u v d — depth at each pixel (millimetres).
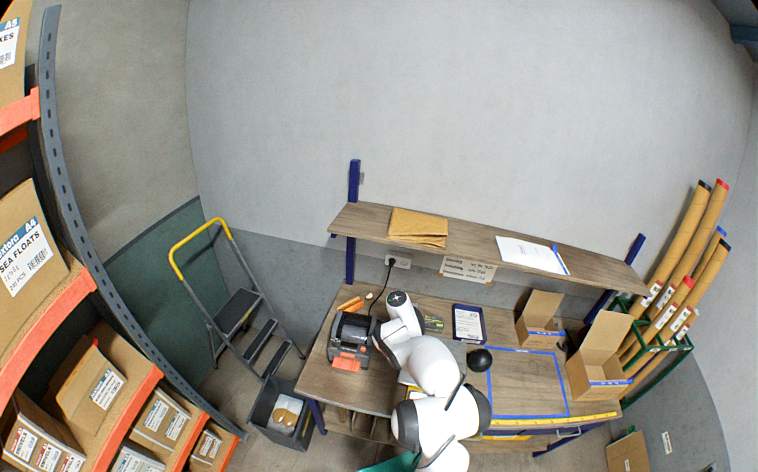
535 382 981
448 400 440
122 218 812
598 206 941
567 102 745
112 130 617
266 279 1664
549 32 602
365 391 934
